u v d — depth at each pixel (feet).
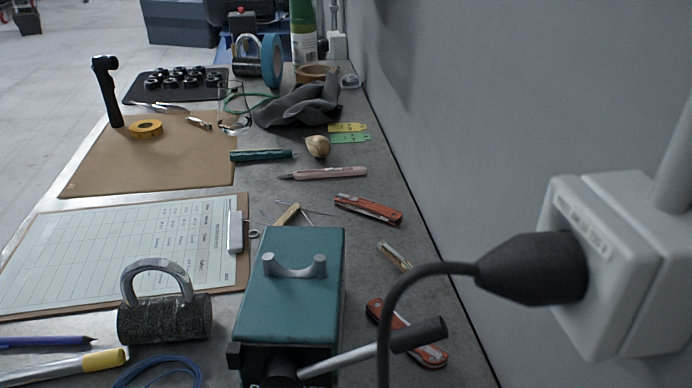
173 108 3.460
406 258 2.069
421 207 2.385
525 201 1.304
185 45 14.710
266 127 3.151
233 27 6.407
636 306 0.707
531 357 1.337
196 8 13.954
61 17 18.219
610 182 0.816
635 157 0.874
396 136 2.826
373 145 2.983
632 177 0.830
